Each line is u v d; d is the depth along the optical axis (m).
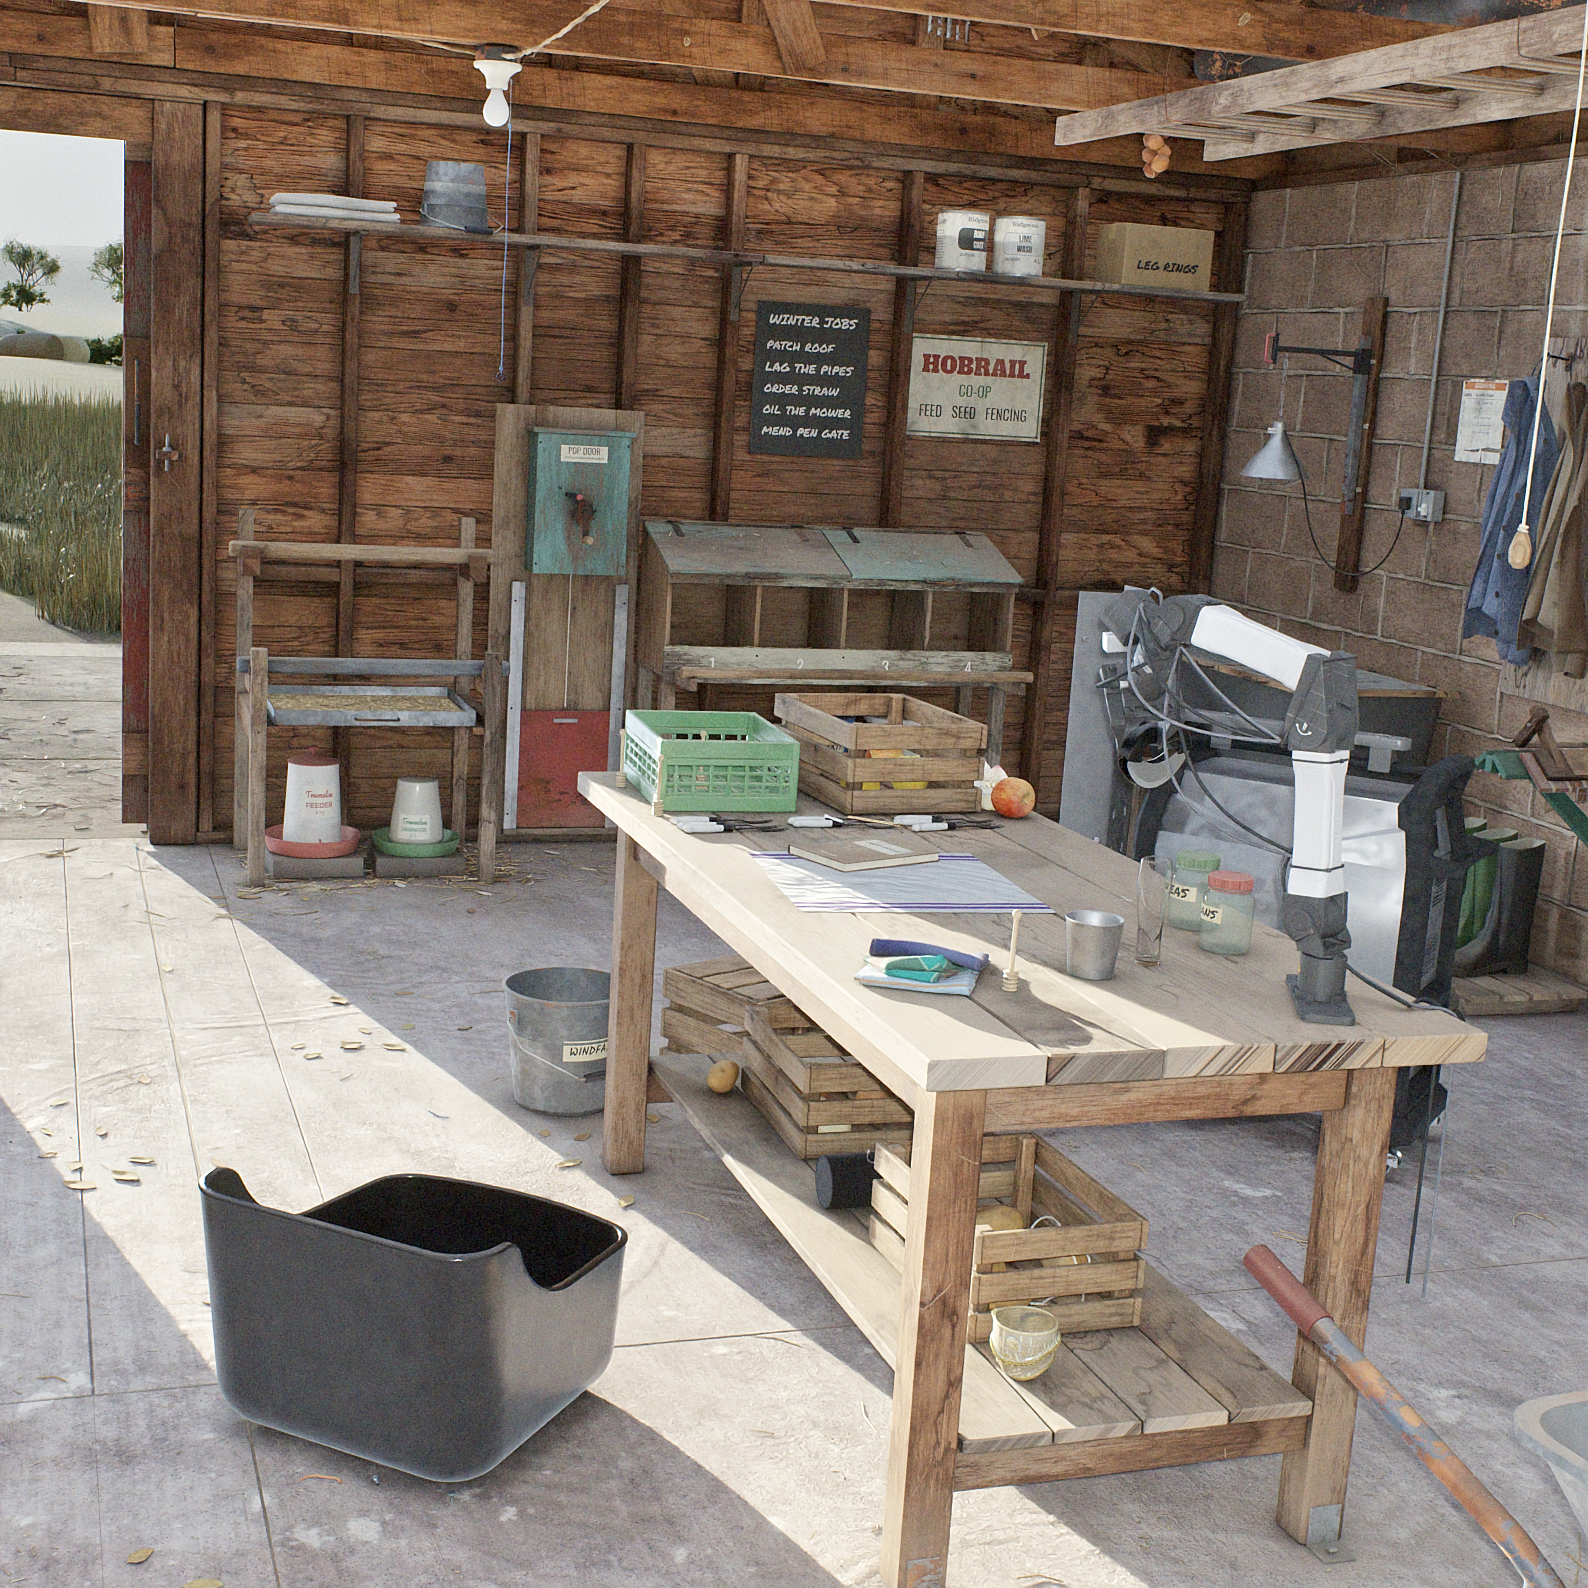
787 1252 3.922
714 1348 3.519
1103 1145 4.585
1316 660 2.819
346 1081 4.681
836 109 6.933
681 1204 4.115
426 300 6.744
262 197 6.527
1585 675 5.859
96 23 6.133
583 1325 3.214
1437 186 6.502
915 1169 2.754
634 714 4.132
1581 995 5.825
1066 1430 2.853
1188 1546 3.006
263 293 6.581
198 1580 2.768
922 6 4.464
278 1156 4.226
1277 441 6.737
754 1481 3.106
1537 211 6.071
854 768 3.939
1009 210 7.314
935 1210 2.718
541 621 6.967
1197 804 4.612
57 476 22.104
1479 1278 4.006
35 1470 3.011
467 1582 2.805
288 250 6.582
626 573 7.027
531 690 7.002
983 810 4.088
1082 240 7.325
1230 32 4.700
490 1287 2.931
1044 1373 3.011
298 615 6.812
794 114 6.892
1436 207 6.507
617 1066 4.191
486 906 6.238
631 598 7.050
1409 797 4.389
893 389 7.253
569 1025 4.487
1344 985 2.901
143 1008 5.096
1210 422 7.664
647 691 7.076
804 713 4.122
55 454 24.614
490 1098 4.633
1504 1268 4.060
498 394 6.878
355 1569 2.818
